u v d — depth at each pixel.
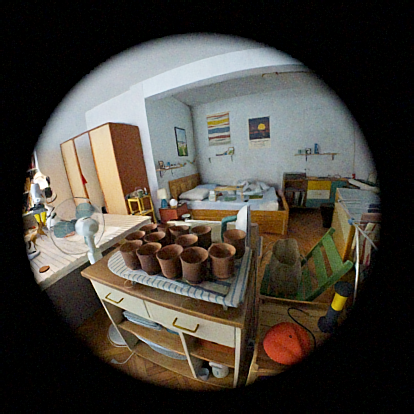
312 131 3.005
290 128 3.146
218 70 1.784
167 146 2.927
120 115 2.619
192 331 0.508
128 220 1.709
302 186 3.422
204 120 3.738
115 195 2.328
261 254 2.102
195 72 1.883
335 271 0.708
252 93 3.128
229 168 3.919
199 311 0.482
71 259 1.015
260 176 3.717
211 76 1.840
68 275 1.637
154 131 2.556
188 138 3.713
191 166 3.911
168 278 0.504
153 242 0.567
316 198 3.045
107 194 2.391
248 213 0.666
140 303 0.630
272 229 2.548
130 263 0.540
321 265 0.862
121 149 2.173
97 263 0.787
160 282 0.505
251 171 3.754
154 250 0.571
